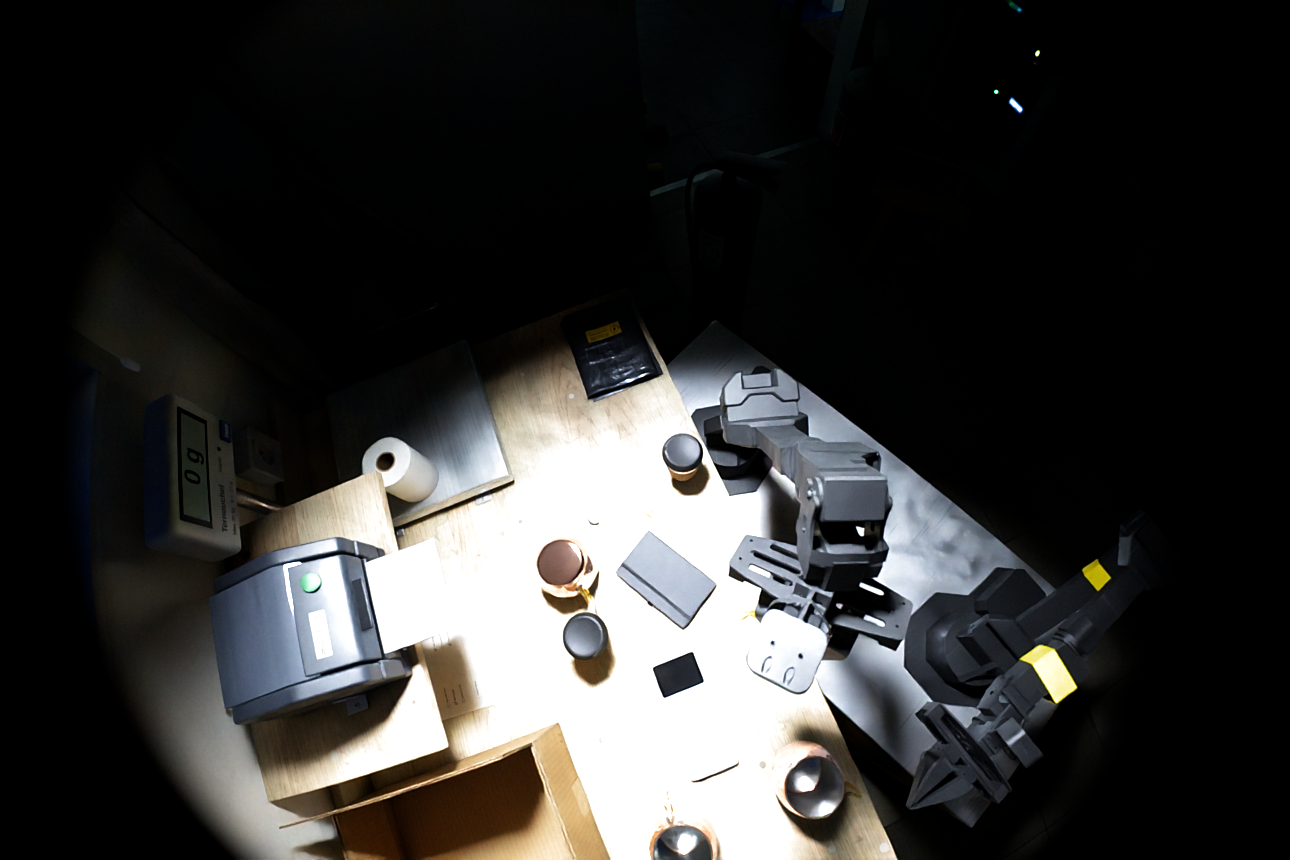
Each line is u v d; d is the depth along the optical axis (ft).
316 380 3.396
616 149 6.069
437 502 2.820
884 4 5.567
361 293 5.494
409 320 4.639
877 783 4.607
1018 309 6.323
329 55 3.925
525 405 3.164
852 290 6.610
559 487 2.955
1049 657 1.978
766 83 8.244
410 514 2.814
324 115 4.375
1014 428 5.761
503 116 5.147
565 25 4.522
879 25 4.972
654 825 2.112
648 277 6.927
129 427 1.914
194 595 1.964
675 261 7.001
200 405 2.436
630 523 2.846
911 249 6.779
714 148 7.737
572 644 2.321
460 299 4.663
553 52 4.724
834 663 2.997
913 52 6.396
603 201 6.737
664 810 2.190
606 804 2.353
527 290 7.031
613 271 7.025
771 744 2.393
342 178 5.020
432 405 3.040
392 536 2.217
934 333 6.292
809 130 7.748
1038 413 5.799
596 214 6.897
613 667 2.585
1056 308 6.286
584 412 3.114
